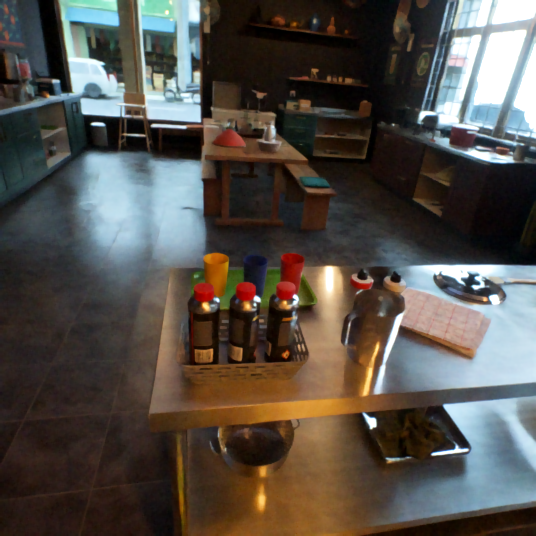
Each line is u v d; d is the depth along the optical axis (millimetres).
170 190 4608
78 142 5689
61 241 3094
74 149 5508
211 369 754
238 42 6345
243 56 6458
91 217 3611
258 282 1067
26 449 1460
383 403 822
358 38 6420
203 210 3896
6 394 1683
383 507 1184
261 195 4765
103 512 1283
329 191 3587
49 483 1353
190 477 1215
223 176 3508
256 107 6886
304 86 6866
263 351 892
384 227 4107
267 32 6353
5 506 1273
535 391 907
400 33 5783
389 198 5191
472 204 3765
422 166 4676
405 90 5977
